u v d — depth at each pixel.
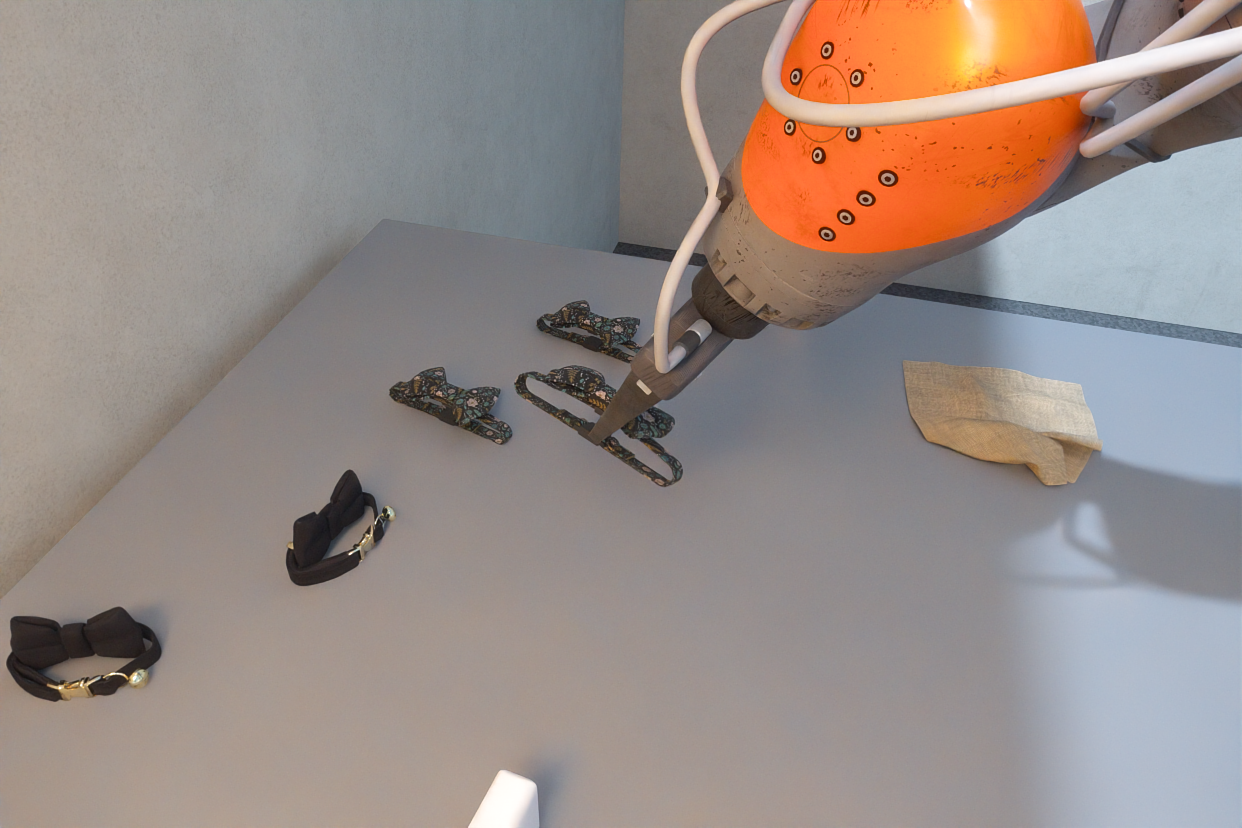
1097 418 0.948
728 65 2.482
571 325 1.000
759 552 0.792
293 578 0.745
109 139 0.812
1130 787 0.633
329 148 1.163
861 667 0.703
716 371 0.994
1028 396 0.963
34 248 0.755
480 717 0.661
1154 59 0.264
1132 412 0.957
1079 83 0.271
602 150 2.495
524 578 0.762
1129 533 0.821
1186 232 2.448
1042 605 0.755
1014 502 0.848
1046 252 2.573
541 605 0.741
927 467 0.882
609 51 2.386
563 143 2.135
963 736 0.660
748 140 0.452
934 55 0.353
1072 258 2.565
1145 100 0.410
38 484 0.803
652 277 1.142
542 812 0.608
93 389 0.846
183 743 0.639
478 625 0.724
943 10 0.349
